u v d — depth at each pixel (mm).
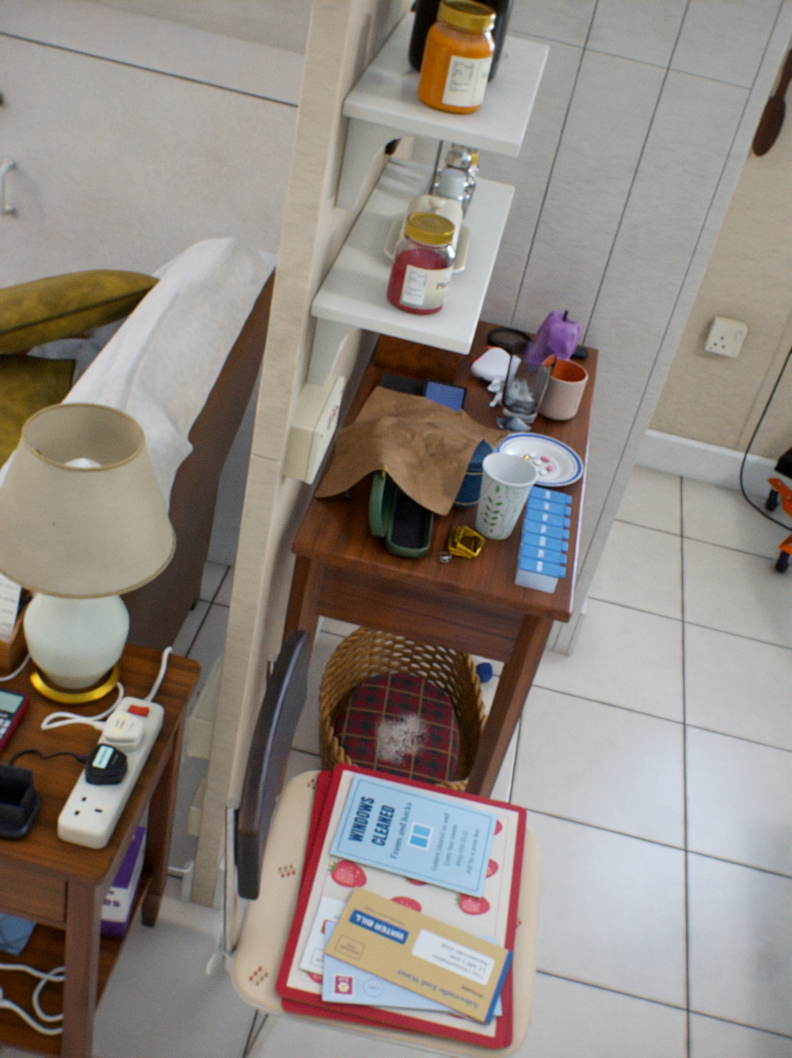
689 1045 2108
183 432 1762
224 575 2840
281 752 1549
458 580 1731
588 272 2301
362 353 2261
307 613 1831
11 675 1675
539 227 2267
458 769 2487
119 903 1845
